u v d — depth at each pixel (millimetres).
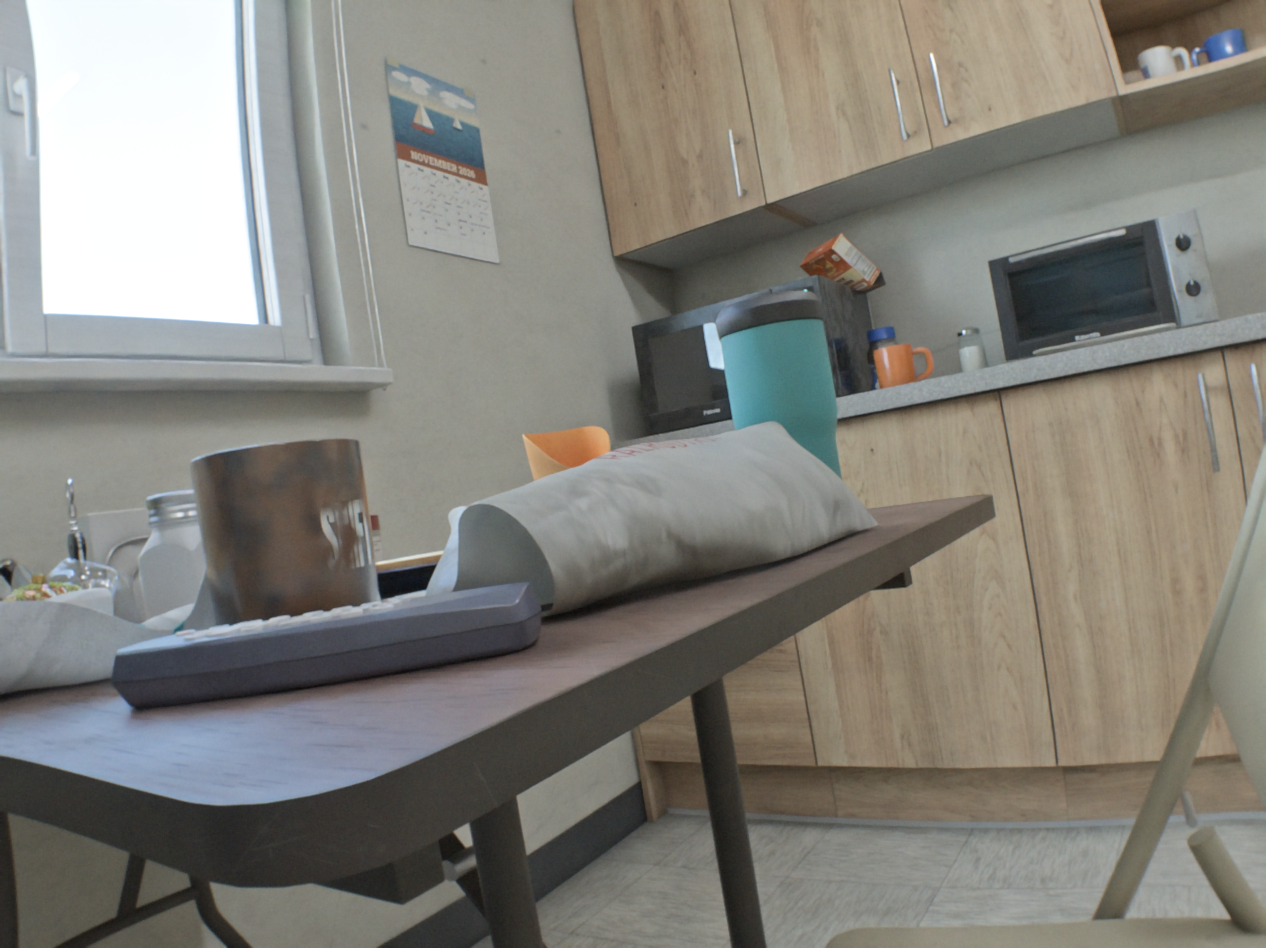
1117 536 1533
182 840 169
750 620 308
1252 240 1842
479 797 189
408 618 291
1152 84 1662
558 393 2093
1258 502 523
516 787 199
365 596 420
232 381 1306
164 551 553
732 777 597
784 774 1976
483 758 192
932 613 1718
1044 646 1609
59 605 356
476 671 274
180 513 559
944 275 2233
